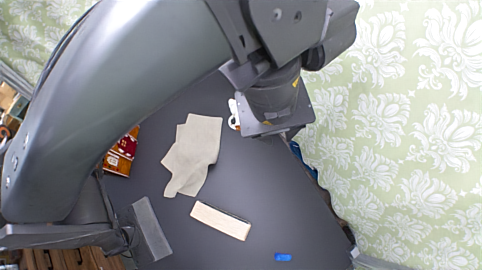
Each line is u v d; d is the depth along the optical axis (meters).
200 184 0.449
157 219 0.413
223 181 0.458
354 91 0.214
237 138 0.508
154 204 0.430
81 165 0.054
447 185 0.100
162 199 0.437
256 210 0.426
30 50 0.161
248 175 0.464
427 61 0.090
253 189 0.449
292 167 0.471
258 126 0.207
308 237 0.392
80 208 0.097
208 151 0.479
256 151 0.491
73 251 0.533
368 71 0.173
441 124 0.097
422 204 0.142
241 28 0.057
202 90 0.584
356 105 0.215
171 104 0.564
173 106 0.560
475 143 0.061
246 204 0.433
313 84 0.286
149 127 0.529
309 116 0.192
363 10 0.126
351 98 0.224
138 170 0.470
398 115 0.161
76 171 0.053
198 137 0.509
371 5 0.113
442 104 0.091
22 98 0.921
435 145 0.111
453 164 0.093
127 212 0.392
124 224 0.378
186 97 0.574
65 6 0.165
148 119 0.542
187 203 0.434
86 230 0.088
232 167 0.474
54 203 0.052
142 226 0.388
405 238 0.195
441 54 0.072
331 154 0.356
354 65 0.194
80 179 0.059
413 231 0.177
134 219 0.386
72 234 0.076
